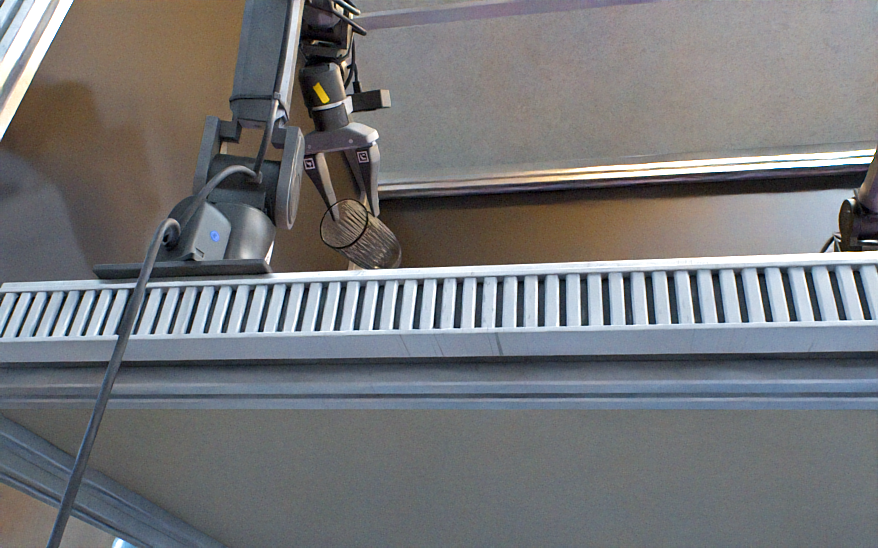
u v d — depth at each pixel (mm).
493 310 452
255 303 487
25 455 751
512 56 2460
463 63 2501
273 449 738
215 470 811
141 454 783
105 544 2370
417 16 1590
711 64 2426
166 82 1106
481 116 2701
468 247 1928
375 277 479
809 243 1758
